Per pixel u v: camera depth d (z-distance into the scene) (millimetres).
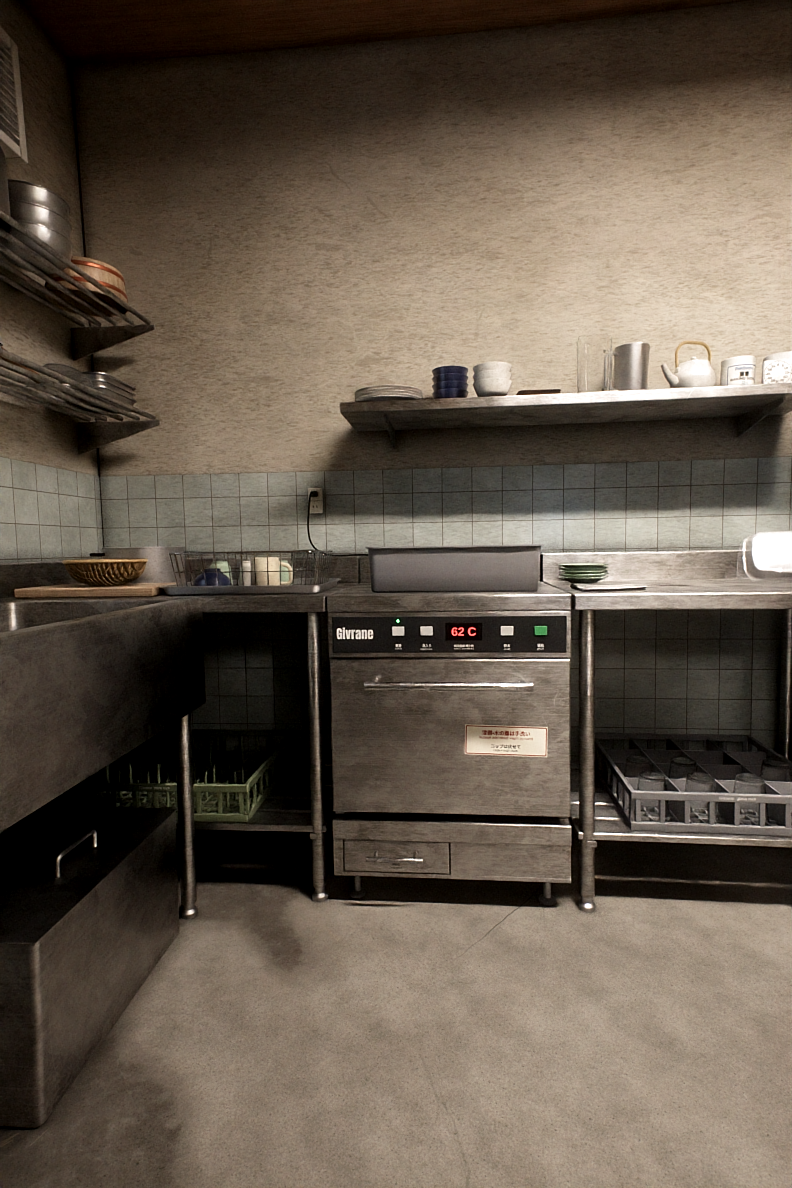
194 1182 938
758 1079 1099
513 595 1505
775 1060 1137
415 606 1527
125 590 1617
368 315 2080
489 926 1520
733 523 2024
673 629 2066
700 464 2019
